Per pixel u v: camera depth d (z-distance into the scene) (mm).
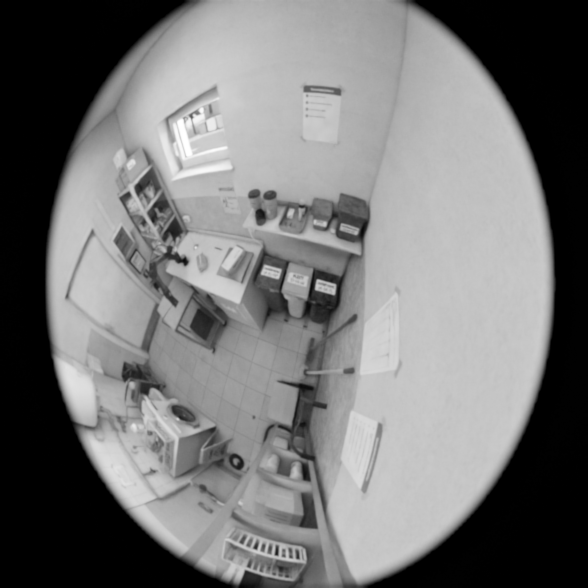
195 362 1777
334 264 1513
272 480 452
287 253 1589
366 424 374
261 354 1917
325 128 640
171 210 1460
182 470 588
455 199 169
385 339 439
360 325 740
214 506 442
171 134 769
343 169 804
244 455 1266
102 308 725
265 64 376
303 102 547
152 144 686
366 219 784
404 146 384
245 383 1729
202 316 1783
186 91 411
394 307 424
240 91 504
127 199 923
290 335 2047
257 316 1792
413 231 357
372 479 203
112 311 935
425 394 189
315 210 911
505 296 54
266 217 1076
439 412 133
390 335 411
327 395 1073
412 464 126
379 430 292
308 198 1043
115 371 799
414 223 351
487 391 51
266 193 928
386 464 194
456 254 177
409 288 353
